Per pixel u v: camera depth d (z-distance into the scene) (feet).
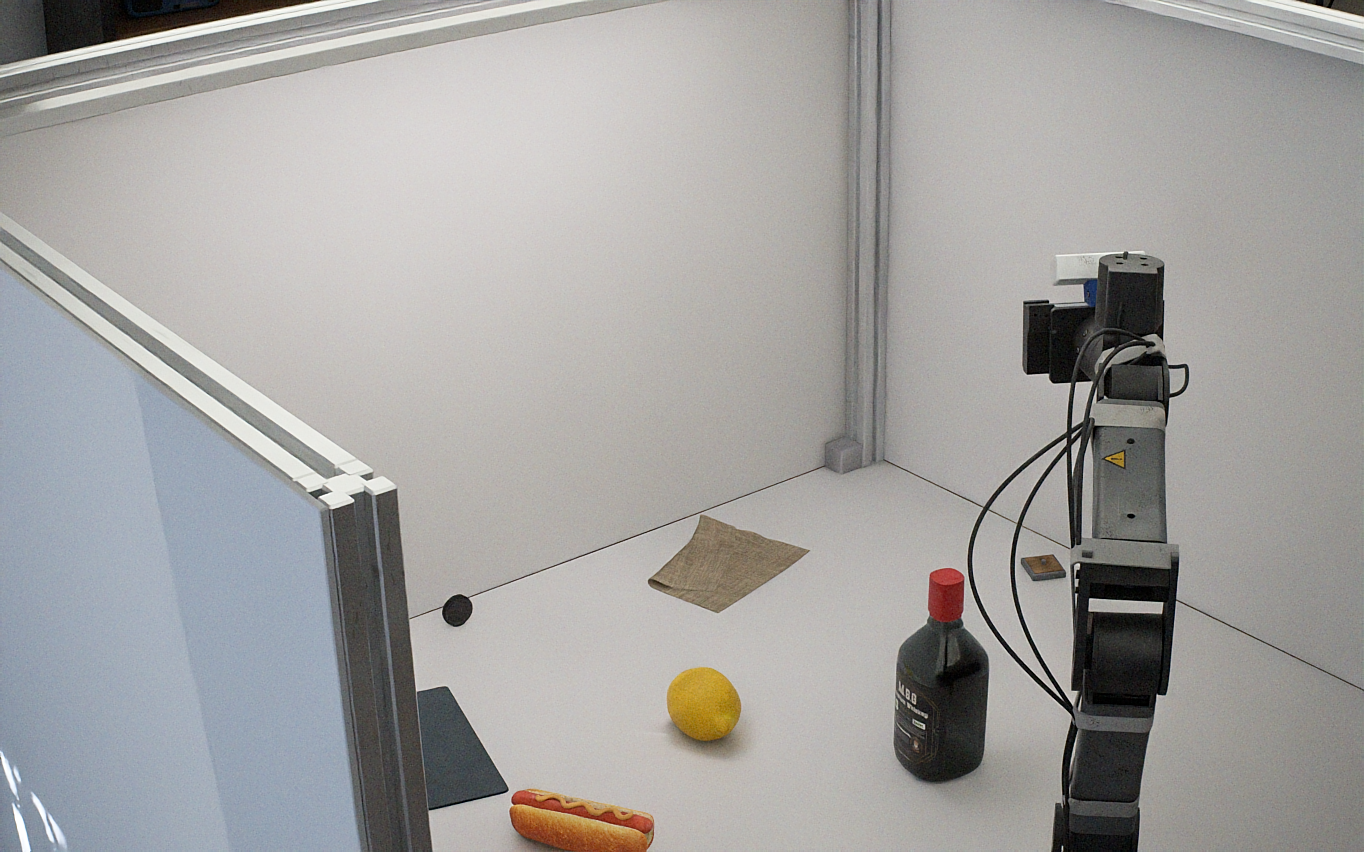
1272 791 6.630
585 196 7.817
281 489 3.290
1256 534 7.466
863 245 8.705
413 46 6.099
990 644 7.629
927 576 8.145
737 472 8.797
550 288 7.847
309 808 3.596
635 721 7.187
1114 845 5.640
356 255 7.243
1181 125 7.255
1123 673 5.051
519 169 7.581
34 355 4.266
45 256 4.387
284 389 7.222
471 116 7.371
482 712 7.257
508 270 7.694
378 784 3.434
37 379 4.293
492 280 7.661
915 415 8.923
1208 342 7.426
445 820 6.627
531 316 7.831
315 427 7.356
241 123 6.783
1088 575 5.028
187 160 6.695
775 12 8.134
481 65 7.329
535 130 7.571
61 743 4.988
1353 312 6.830
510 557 8.135
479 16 6.270
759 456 8.852
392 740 3.450
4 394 4.551
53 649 4.788
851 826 6.557
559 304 7.899
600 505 8.355
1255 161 7.017
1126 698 5.233
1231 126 7.064
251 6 7.930
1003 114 7.992
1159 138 7.360
